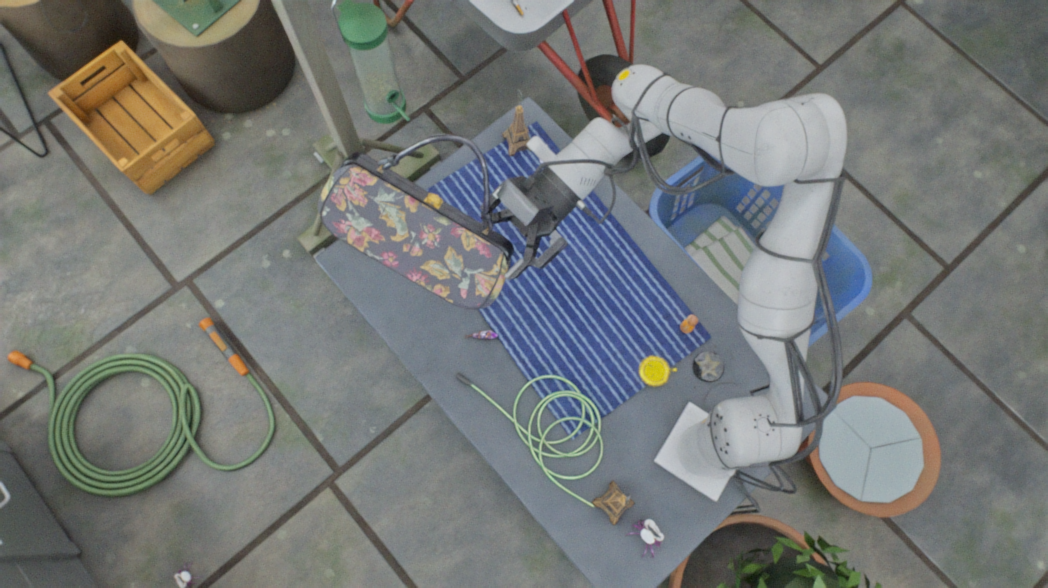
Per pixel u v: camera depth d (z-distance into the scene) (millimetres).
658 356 1368
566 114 2390
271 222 2250
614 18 2107
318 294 2183
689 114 928
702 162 2056
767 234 902
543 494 1292
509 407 1337
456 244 1104
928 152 2385
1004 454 2097
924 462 1986
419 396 2100
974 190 2348
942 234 2299
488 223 1065
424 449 2056
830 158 801
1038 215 2327
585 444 1316
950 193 2342
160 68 2397
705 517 1288
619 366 1361
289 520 1989
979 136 2408
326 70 1615
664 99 987
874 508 1933
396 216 1099
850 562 1997
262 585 1939
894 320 2211
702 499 1297
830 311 844
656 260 1431
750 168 816
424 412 2087
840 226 2297
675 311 1396
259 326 2149
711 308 1404
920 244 2288
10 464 1963
